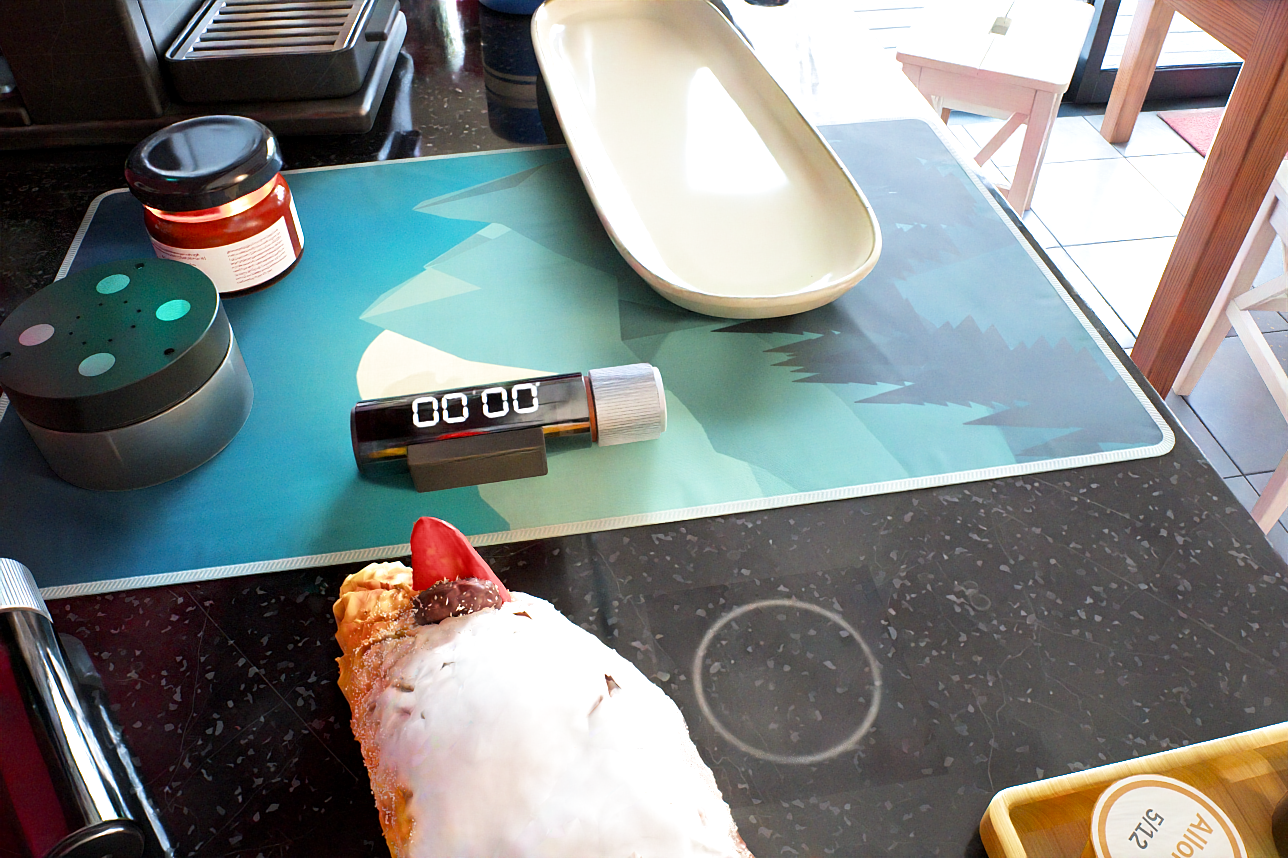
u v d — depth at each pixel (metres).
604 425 0.343
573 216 0.473
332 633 0.305
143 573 0.321
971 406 0.375
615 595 0.315
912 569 0.321
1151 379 1.538
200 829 0.260
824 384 0.385
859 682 0.291
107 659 0.298
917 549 0.327
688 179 0.483
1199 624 0.303
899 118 0.543
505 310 0.421
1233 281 1.528
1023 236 0.458
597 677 0.239
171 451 0.343
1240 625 0.302
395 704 0.241
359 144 0.529
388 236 0.463
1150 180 2.239
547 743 0.224
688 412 0.374
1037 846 0.249
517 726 0.225
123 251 0.458
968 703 0.285
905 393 0.381
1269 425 1.654
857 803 0.264
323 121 0.516
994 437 0.363
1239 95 1.248
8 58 0.483
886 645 0.300
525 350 0.401
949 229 0.462
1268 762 0.263
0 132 0.511
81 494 0.347
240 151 0.402
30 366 0.325
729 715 0.284
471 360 0.397
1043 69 1.639
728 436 0.365
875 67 0.592
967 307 0.419
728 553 0.326
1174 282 1.436
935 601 0.311
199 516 0.339
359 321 0.416
